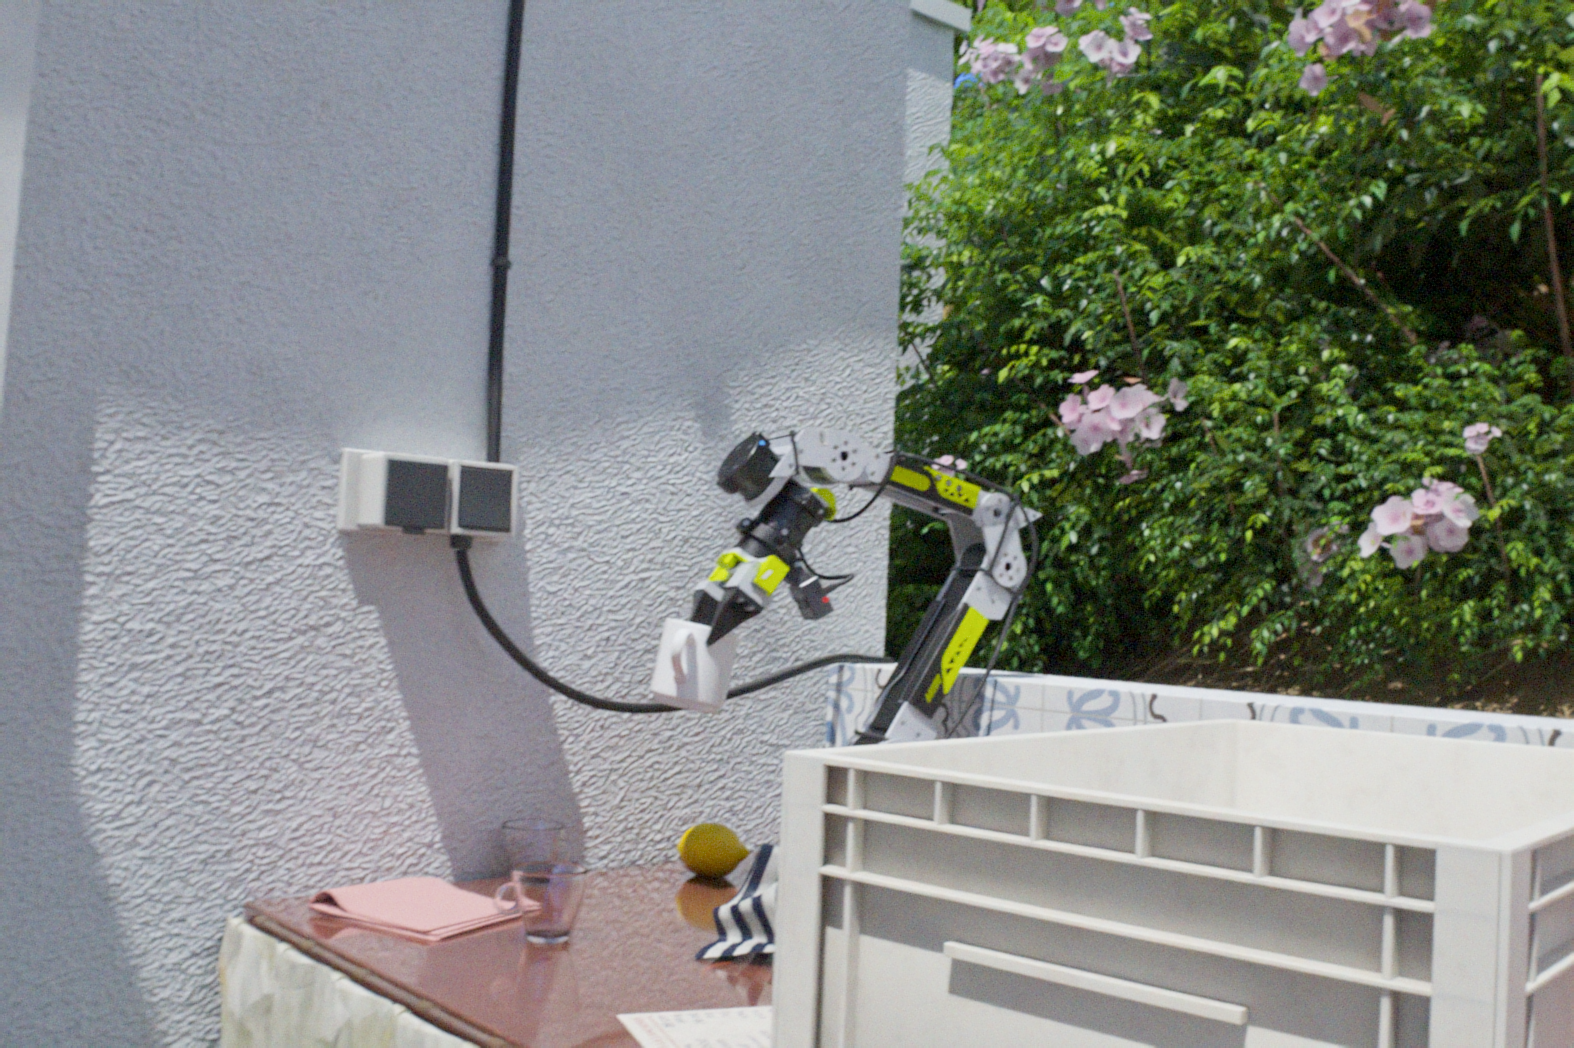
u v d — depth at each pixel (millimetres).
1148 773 1150
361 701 1439
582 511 1616
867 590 1906
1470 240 1855
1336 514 1653
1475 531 1616
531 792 1567
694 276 1724
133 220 1299
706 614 1568
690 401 1718
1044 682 1616
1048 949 739
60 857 1250
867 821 823
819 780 831
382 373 1460
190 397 1332
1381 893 629
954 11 3350
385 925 1277
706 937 1309
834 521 1605
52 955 1243
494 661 1539
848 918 813
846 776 835
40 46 1247
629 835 1650
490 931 1289
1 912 1217
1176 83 2334
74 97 1266
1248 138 2429
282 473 1389
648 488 1676
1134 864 711
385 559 1459
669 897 1475
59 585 1254
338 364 1429
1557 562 1512
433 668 1492
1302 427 1827
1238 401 1882
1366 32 1598
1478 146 1766
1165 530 1813
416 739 1478
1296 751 1238
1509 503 1586
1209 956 681
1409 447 1679
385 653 1457
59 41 1258
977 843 773
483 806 1528
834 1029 827
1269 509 1712
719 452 1745
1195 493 1868
